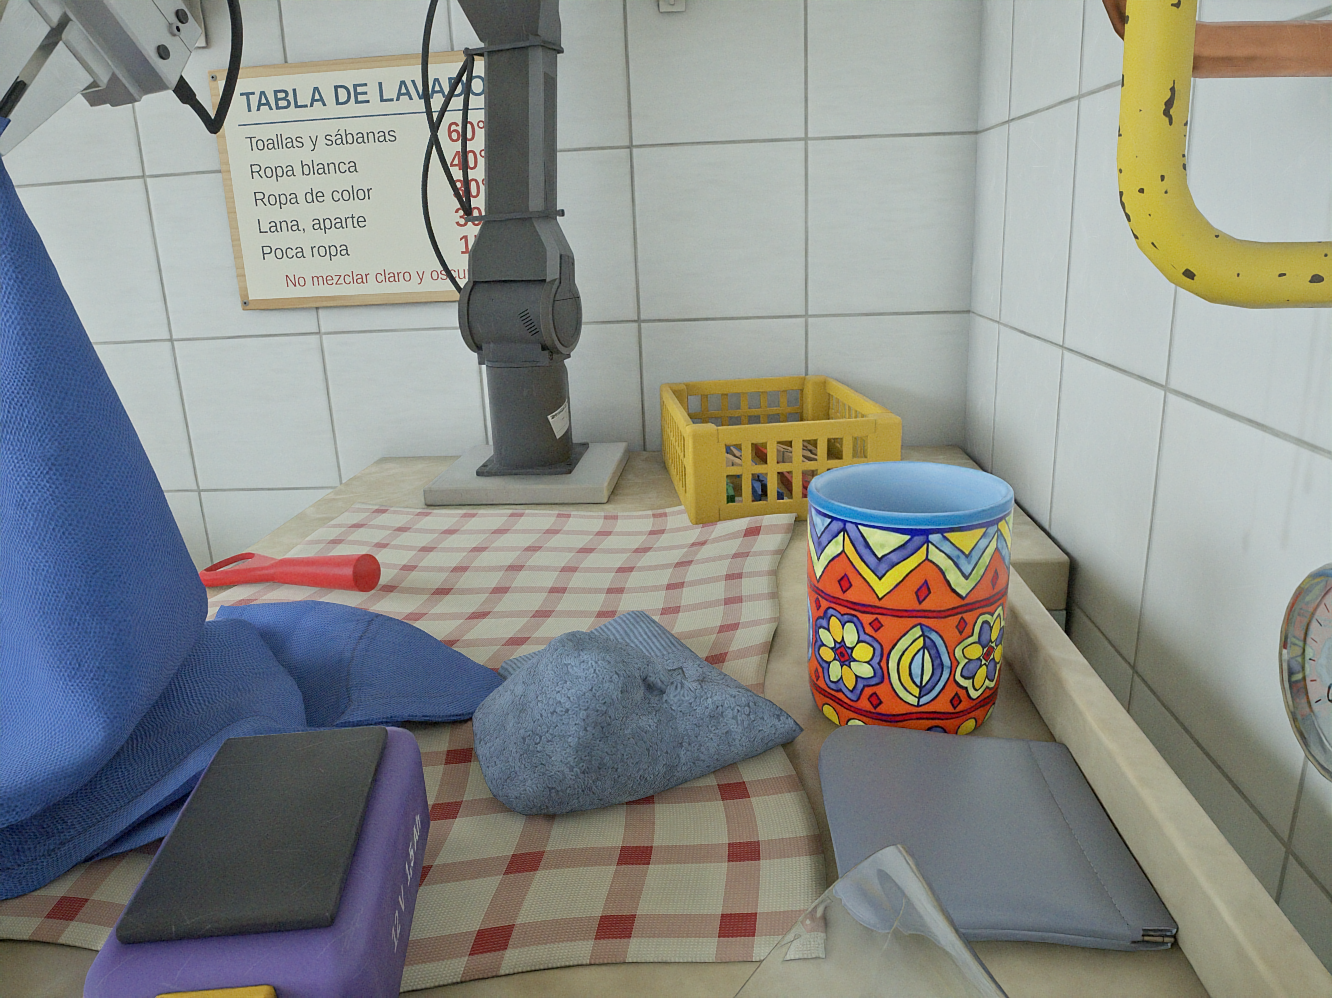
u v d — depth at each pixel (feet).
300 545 2.115
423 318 2.816
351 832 0.811
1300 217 1.086
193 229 2.787
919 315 2.710
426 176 2.475
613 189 2.671
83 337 1.079
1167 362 1.453
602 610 1.696
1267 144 1.150
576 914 0.940
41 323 1.039
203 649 1.434
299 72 2.606
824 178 2.621
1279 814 1.151
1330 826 1.045
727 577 1.822
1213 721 1.322
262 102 2.635
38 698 1.099
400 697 1.290
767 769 1.179
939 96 2.537
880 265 2.678
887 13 2.487
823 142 2.594
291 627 1.532
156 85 1.240
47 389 1.045
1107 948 0.855
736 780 1.158
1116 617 1.675
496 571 1.911
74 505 1.057
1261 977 0.712
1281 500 1.144
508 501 2.370
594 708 1.073
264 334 2.865
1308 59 0.863
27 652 1.093
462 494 2.375
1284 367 1.131
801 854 1.016
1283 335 1.131
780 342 2.761
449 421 2.903
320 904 0.725
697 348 2.784
